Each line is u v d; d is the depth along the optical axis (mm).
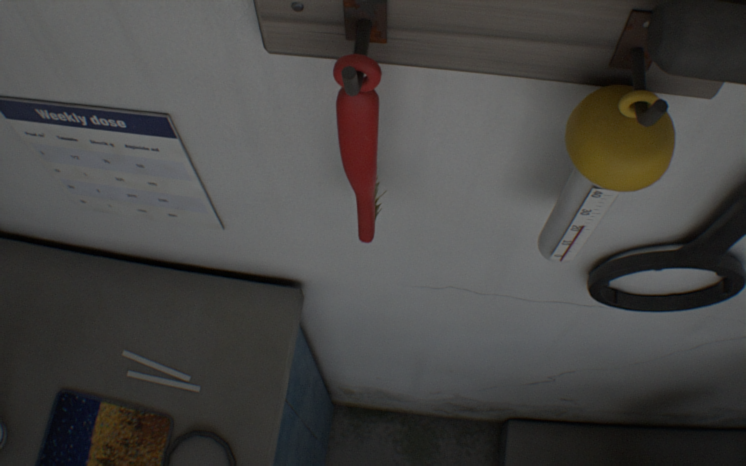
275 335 697
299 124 459
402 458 1380
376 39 344
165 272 739
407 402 1318
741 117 378
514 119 417
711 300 595
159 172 549
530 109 406
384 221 572
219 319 708
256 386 666
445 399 1239
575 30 318
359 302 775
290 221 601
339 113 339
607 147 314
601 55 330
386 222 573
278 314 710
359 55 315
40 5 384
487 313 749
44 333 697
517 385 1062
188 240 685
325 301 791
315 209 572
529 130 425
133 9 377
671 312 681
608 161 315
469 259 619
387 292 730
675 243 536
